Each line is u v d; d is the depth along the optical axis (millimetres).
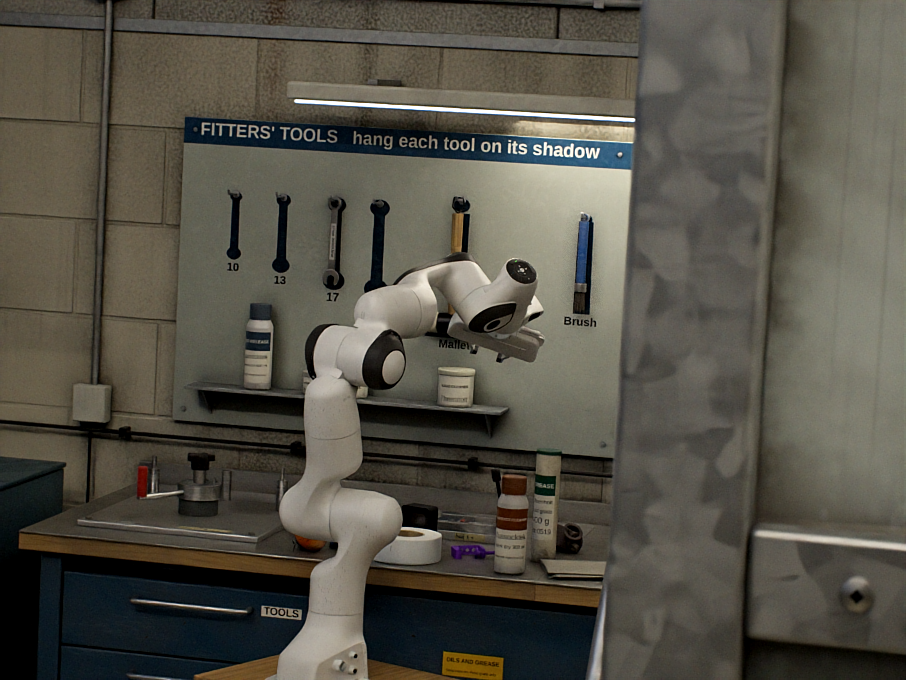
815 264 901
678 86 886
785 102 898
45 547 5468
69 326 6220
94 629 5490
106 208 6170
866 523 905
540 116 5896
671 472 898
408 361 6001
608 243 5862
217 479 6138
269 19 6031
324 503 4986
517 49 5891
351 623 5010
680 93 886
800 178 899
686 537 899
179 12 6083
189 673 5446
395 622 5326
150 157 6132
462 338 5427
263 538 5506
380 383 4889
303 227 6033
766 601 899
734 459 893
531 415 5941
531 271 5235
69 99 6169
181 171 6117
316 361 4954
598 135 5868
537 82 5891
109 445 6222
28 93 6192
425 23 5942
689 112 886
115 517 5609
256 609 5397
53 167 6194
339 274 6022
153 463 5864
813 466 907
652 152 890
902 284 894
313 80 6019
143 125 6129
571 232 5881
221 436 6151
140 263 6162
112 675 5489
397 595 5322
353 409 4915
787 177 900
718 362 891
